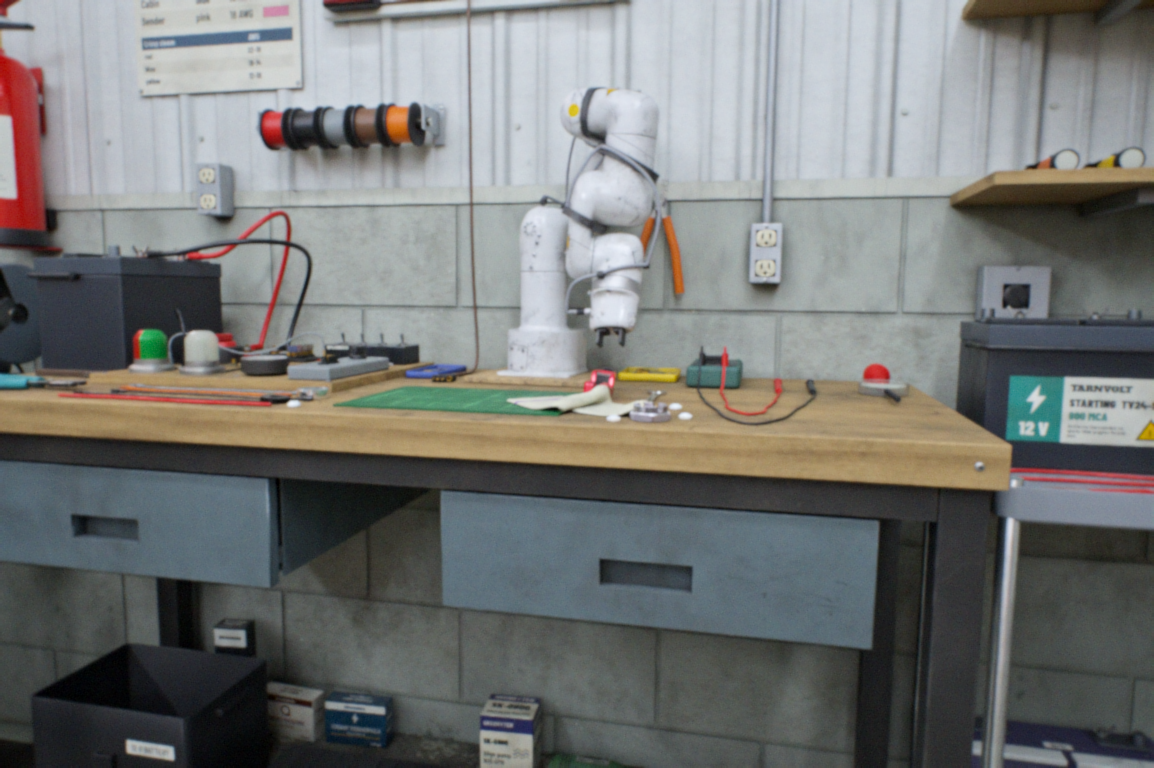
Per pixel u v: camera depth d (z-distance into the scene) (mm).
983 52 1334
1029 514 928
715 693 1551
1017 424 1129
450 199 1563
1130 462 1102
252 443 1016
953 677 874
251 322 1692
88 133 1732
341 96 1598
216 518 1070
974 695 871
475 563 993
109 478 1102
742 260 1453
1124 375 1092
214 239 1690
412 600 1681
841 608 899
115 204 1733
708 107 1441
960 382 1279
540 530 969
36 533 1141
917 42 1356
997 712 961
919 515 866
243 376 1254
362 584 1699
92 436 1070
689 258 1473
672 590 950
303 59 1608
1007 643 951
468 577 997
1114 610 1377
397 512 1662
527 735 1489
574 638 1604
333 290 1640
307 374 1206
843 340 1429
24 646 1926
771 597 915
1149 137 1295
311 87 1610
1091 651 1392
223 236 1684
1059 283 1342
